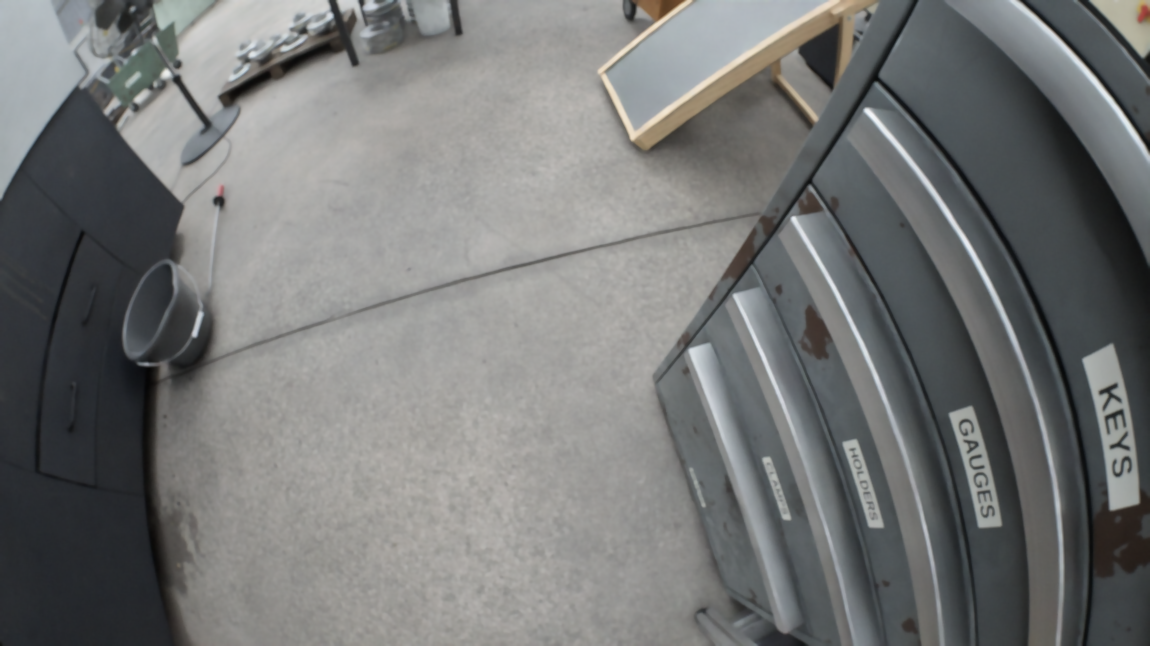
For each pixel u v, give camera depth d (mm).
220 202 1080
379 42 1480
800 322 308
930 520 156
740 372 440
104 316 540
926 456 174
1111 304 53
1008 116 87
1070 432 77
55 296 320
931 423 180
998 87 86
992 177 109
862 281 223
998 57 77
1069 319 79
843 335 218
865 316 212
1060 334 85
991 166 108
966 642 111
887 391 191
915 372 193
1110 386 54
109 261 571
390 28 1455
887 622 206
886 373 196
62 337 343
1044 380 89
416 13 1451
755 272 361
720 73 958
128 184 645
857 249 224
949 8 88
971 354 145
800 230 238
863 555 250
